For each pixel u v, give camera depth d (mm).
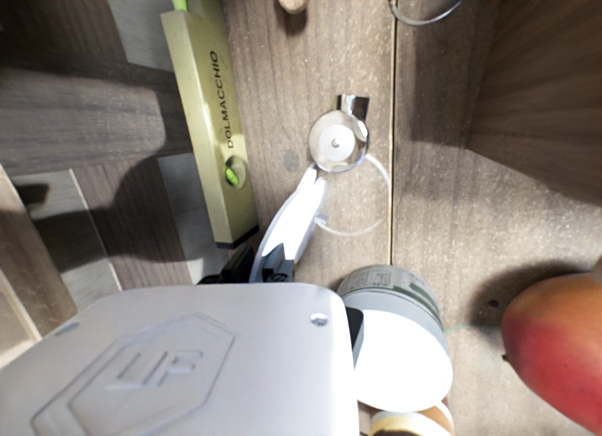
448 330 268
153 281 235
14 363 74
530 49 119
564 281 184
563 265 214
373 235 259
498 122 142
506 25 157
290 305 87
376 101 216
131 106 211
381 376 222
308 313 83
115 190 202
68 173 175
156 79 232
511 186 206
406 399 221
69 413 56
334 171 184
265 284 100
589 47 82
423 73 199
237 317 82
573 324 162
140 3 220
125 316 87
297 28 216
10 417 58
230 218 250
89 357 71
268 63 233
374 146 229
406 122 214
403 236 249
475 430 303
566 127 84
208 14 214
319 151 182
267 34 225
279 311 84
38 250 132
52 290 138
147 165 226
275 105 245
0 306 127
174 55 204
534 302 185
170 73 245
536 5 123
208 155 227
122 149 205
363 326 110
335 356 67
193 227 280
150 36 227
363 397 238
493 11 175
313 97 231
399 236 251
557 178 84
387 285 231
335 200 259
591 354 154
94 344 75
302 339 72
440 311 264
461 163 212
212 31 219
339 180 250
